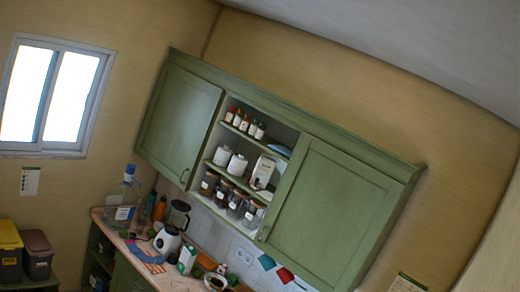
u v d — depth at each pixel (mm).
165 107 2522
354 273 1780
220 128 2366
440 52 1146
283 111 2043
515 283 606
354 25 1442
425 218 1928
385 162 1739
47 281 2079
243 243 2562
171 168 2473
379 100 2092
